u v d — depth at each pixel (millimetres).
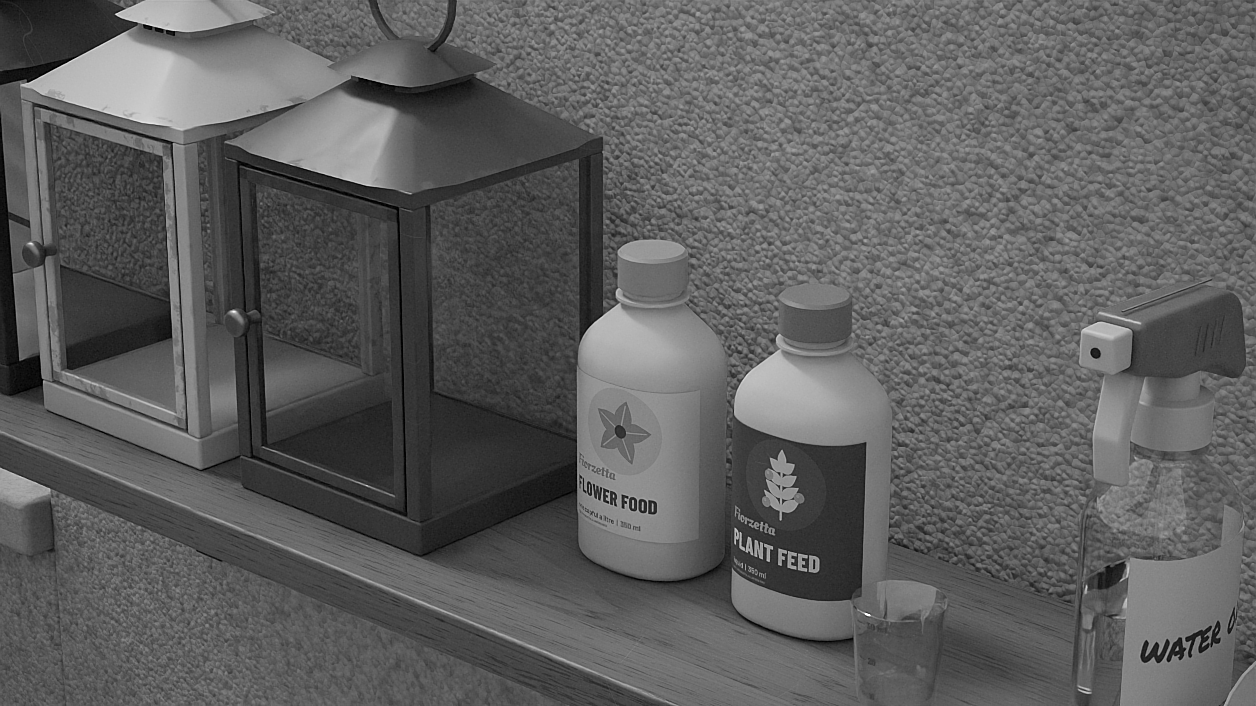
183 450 1470
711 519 1336
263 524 1402
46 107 1478
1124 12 1224
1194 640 1148
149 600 1824
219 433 1468
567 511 1418
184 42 1449
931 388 1349
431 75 1348
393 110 1345
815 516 1256
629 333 1310
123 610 1846
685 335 1309
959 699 1228
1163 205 1236
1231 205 1214
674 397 1303
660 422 1307
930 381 1348
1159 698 1151
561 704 1584
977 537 1354
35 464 1501
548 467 1424
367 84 1366
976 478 1345
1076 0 1239
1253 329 1222
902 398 1363
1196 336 1123
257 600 1747
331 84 1471
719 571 1351
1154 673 1147
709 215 1415
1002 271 1304
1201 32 1202
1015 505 1334
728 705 1222
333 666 1713
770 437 1256
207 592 1779
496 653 1291
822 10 1334
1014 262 1298
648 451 1314
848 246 1361
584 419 1335
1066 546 1320
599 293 1419
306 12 1577
